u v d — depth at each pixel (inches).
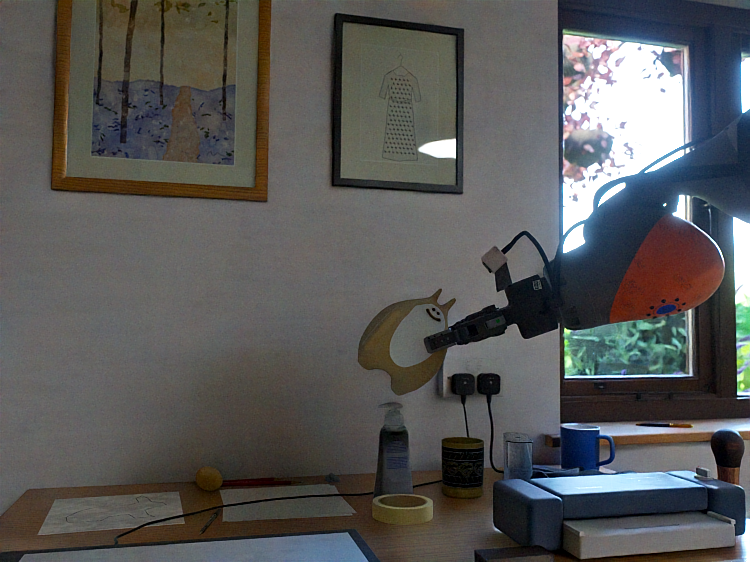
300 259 57.83
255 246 56.94
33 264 52.62
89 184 53.21
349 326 58.58
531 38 64.47
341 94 58.76
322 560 34.61
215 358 55.64
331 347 58.09
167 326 54.84
